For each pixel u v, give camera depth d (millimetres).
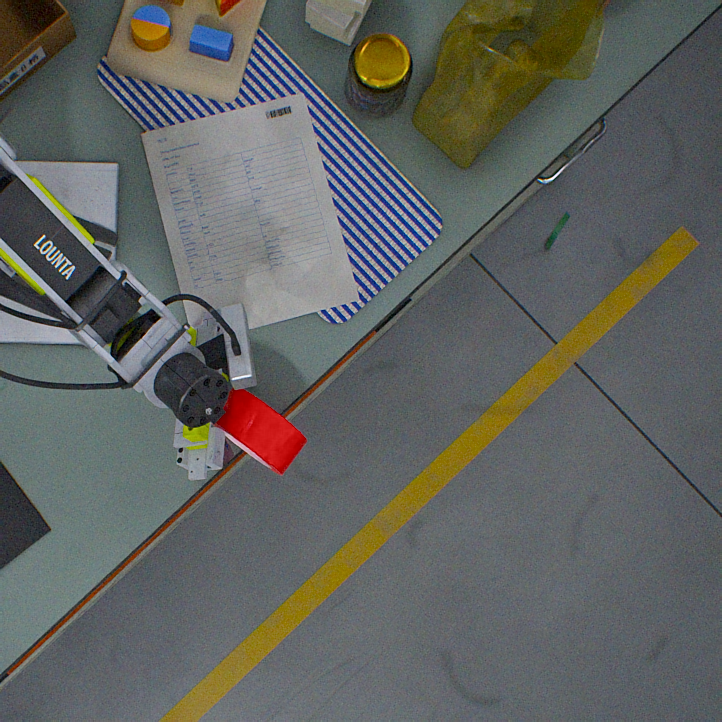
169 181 1440
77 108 1452
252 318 1421
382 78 1367
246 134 1443
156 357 1103
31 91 1455
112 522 1395
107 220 1425
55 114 1451
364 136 1443
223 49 1410
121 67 1440
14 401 1412
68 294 1076
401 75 1362
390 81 1361
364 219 1431
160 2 1447
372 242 1428
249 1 1451
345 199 1434
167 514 1396
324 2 1383
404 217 1432
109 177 1431
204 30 1415
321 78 1456
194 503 2037
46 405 1411
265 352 1417
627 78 1454
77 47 1461
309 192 1435
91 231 1413
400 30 1462
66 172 1432
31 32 1460
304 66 1457
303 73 1452
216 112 1447
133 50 1436
